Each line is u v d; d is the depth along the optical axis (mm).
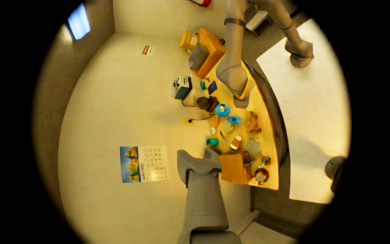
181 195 626
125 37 817
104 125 521
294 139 248
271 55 303
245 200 904
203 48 772
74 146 345
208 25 992
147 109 728
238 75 167
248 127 504
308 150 180
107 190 389
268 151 388
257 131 448
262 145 429
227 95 710
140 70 795
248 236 459
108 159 473
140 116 684
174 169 681
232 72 164
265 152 405
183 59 1151
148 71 836
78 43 270
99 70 571
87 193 295
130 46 816
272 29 589
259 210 806
